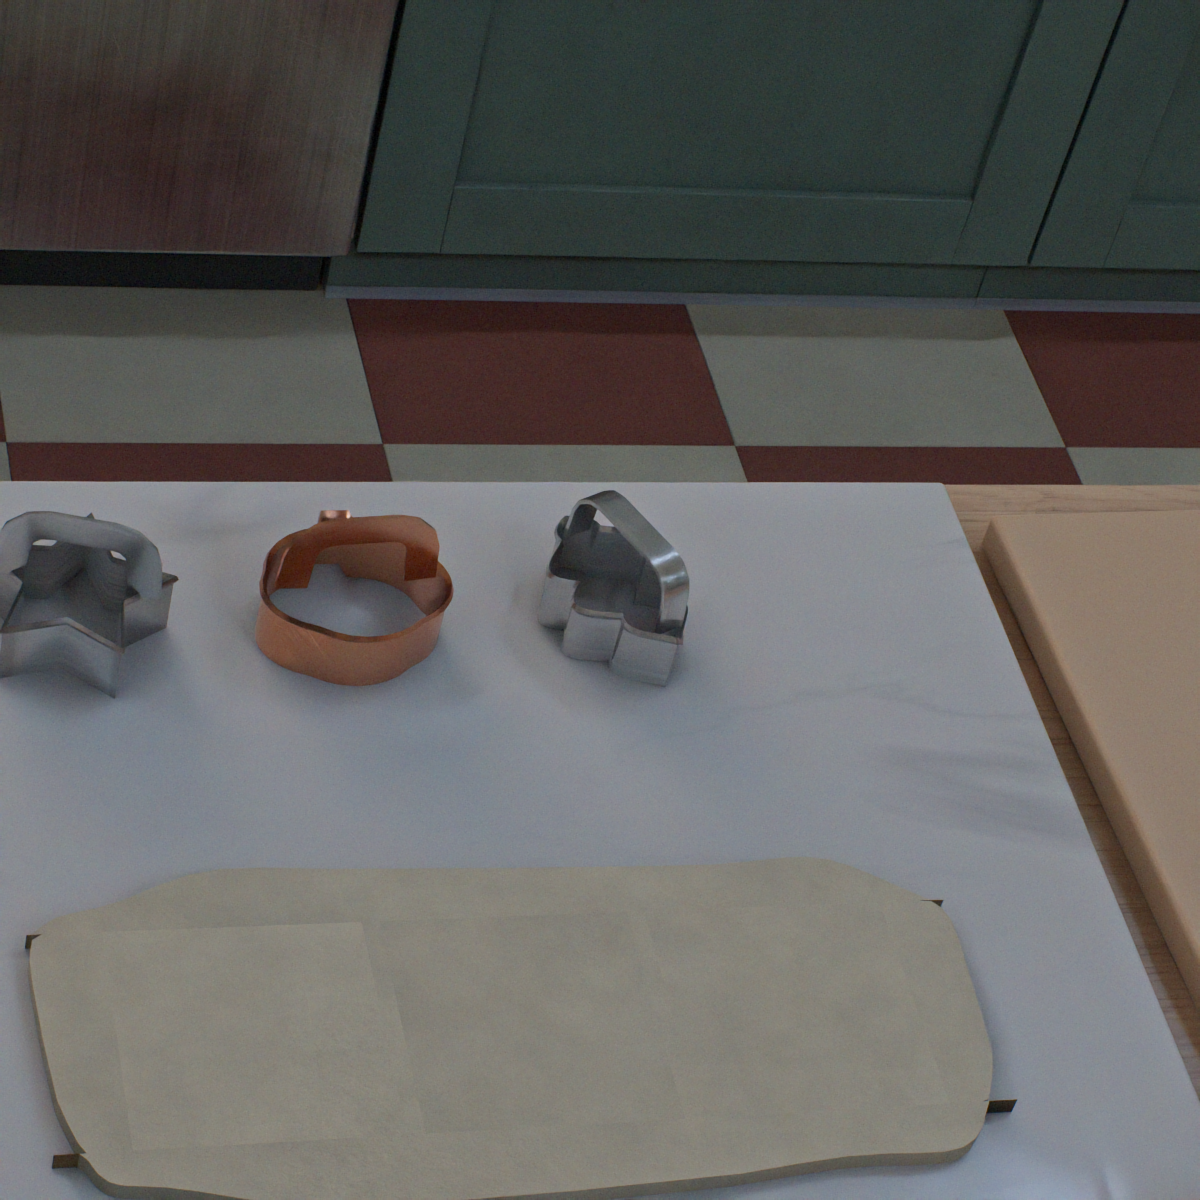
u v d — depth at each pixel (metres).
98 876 1.090
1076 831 1.197
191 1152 1.010
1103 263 2.888
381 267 2.800
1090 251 2.874
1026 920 1.161
